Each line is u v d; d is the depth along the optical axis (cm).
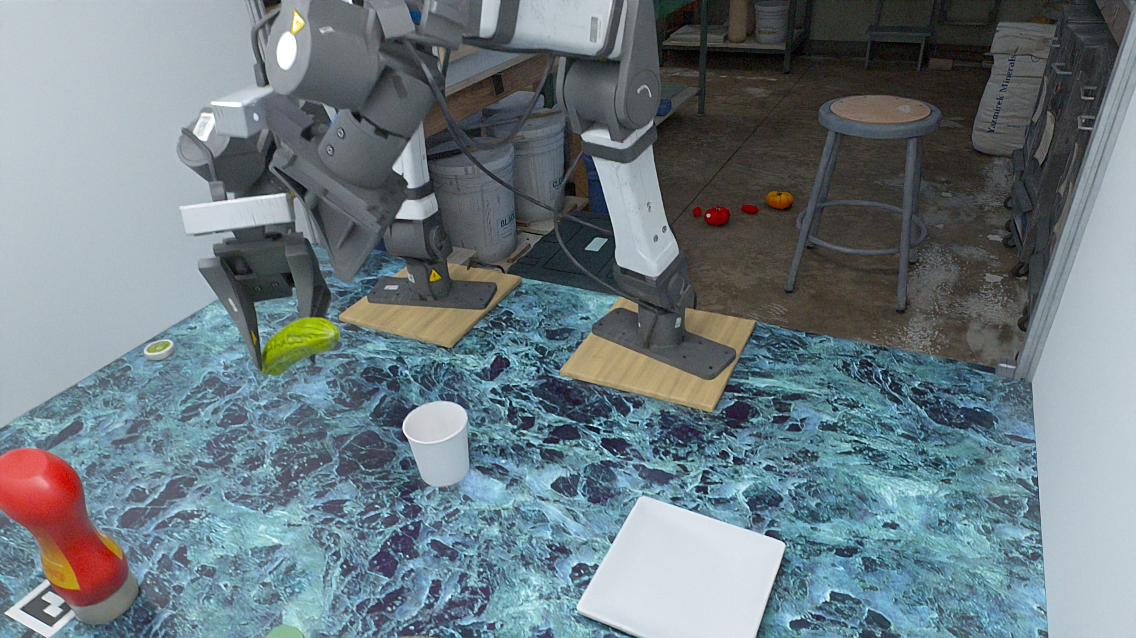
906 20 502.4
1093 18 234.6
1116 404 56.0
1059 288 82.3
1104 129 72.9
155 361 105.3
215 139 66.7
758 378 93.4
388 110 53.7
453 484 80.4
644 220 82.5
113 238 102.6
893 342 220.6
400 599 68.0
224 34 112.2
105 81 97.6
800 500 75.4
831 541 70.7
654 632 62.3
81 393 99.6
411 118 54.9
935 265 259.1
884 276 254.7
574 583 68.3
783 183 331.8
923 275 253.7
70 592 63.9
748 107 435.1
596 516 75.2
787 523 72.9
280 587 70.0
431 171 249.1
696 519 72.6
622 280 91.0
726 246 281.6
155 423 92.9
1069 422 68.3
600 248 232.1
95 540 63.8
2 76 86.8
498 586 68.5
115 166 100.9
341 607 67.6
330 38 47.7
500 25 56.8
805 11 528.6
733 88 472.7
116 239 103.0
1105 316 63.9
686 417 87.7
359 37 49.9
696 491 77.3
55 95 92.4
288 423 91.3
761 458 81.0
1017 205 244.8
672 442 84.1
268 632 65.8
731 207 312.6
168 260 110.9
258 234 66.9
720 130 401.6
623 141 73.4
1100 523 54.0
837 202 261.0
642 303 93.2
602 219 251.0
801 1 526.5
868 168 341.1
